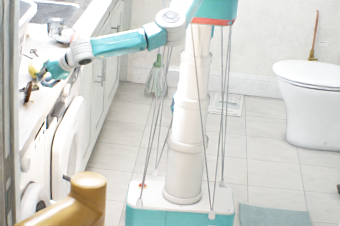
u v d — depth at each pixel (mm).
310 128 4103
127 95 4687
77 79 2983
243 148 4110
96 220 1501
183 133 2902
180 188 2991
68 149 2691
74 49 2110
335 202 3610
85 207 1473
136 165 3816
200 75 2809
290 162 3992
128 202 3007
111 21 3785
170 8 2223
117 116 4372
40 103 2237
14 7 1547
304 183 3777
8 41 1574
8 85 1618
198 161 2957
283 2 4611
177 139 2927
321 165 3987
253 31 4709
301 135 4140
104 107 3896
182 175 2965
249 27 4700
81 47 2103
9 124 1664
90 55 2105
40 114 2162
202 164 2990
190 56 2789
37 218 1392
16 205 1759
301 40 4704
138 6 4707
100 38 2124
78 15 3137
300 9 4620
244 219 3390
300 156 4072
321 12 4614
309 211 3510
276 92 4849
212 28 3072
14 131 1672
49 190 2627
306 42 4707
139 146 4025
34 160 2326
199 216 2998
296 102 4035
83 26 3006
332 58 4735
